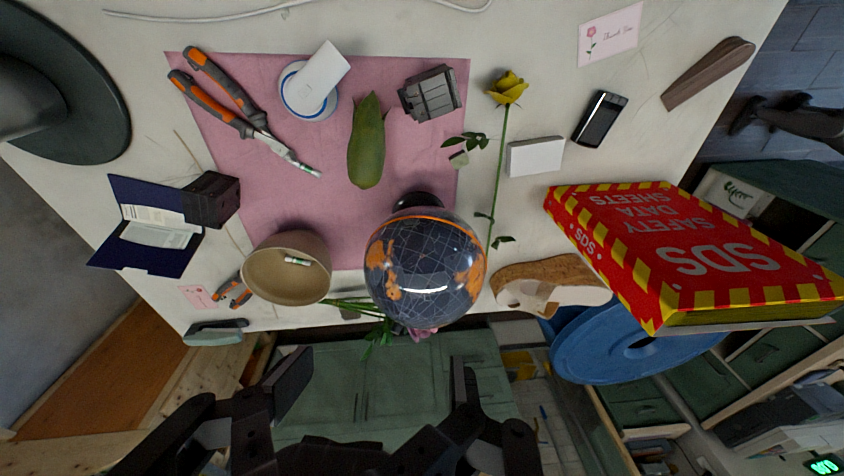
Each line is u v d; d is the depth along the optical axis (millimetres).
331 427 1675
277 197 519
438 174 516
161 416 1176
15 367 1164
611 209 475
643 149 519
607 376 1183
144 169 468
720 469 1486
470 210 572
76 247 1403
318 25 370
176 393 1234
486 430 111
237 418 108
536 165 494
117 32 358
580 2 377
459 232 376
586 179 549
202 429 112
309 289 581
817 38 1218
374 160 422
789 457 1488
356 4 360
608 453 1698
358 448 98
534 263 671
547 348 2169
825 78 1327
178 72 377
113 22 351
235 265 612
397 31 380
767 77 1303
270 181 498
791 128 1215
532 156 483
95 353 1387
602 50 413
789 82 1325
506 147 495
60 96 380
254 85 406
